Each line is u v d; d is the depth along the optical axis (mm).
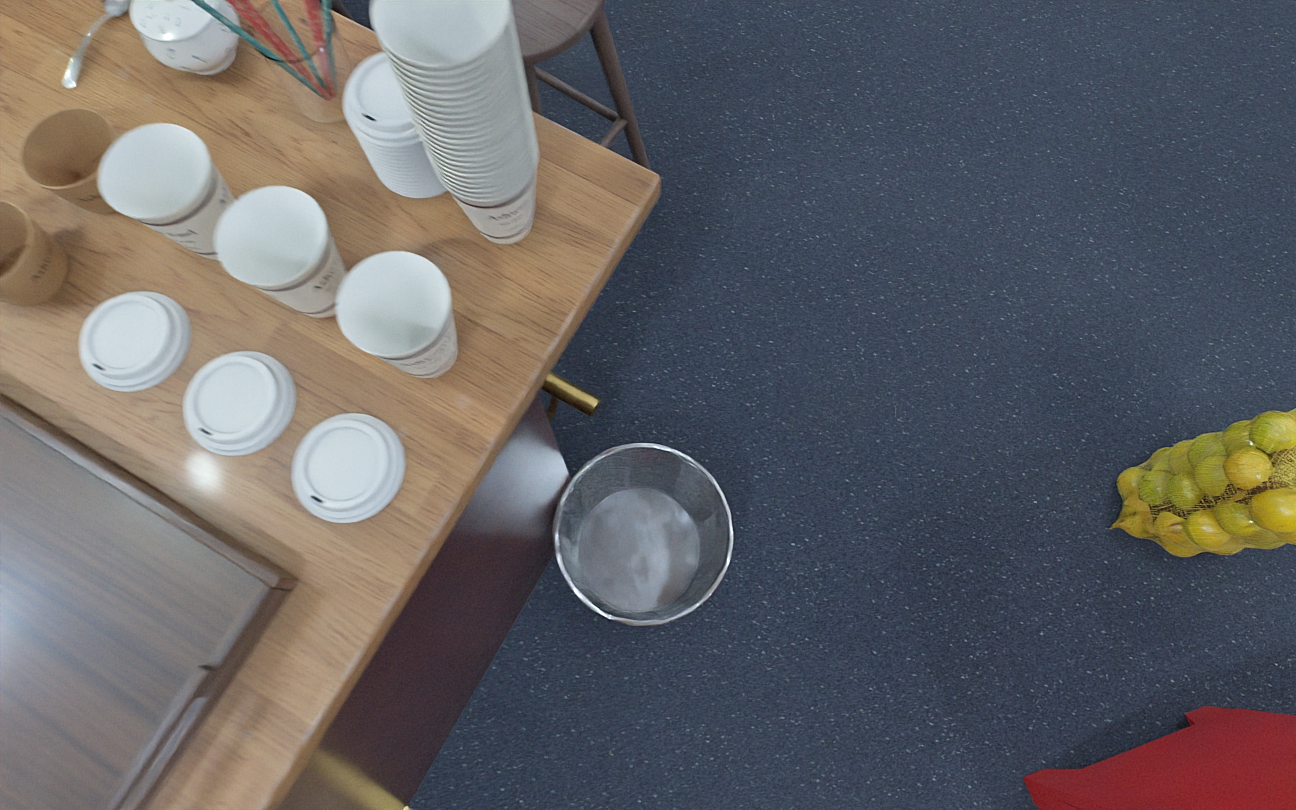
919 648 1552
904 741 1504
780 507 1629
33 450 707
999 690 1532
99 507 693
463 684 1363
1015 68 1946
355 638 672
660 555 1596
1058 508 1635
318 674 663
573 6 1181
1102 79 1940
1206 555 1610
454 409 730
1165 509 1509
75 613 667
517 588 1388
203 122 815
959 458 1663
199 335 748
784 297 1764
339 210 788
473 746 1493
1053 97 1923
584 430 1671
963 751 1500
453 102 543
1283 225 1829
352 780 957
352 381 737
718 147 1873
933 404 1696
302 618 676
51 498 695
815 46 1959
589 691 1523
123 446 717
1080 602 1581
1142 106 1919
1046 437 1678
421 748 1292
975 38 1971
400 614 794
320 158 805
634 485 1611
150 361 722
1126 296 1774
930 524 1622
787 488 1641
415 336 743
